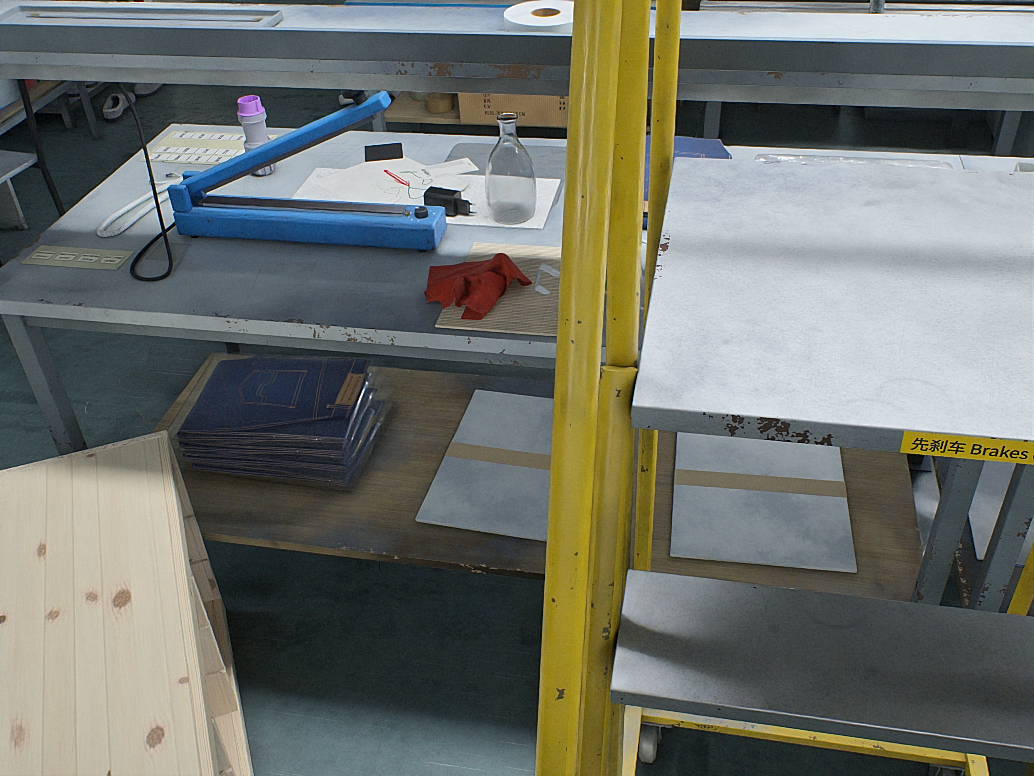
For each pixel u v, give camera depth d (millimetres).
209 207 1920
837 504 2083
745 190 1122
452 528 2087
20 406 2866
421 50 1352
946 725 811
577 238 548
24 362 1908
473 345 1634
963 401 806
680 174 1162
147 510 1736
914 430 781
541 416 2359
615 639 905
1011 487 1658
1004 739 799
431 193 1948
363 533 2087
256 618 2202
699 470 2185
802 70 1269
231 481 2235
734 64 1282
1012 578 1915
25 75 1727
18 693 1439
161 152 2278
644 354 877
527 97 3711
